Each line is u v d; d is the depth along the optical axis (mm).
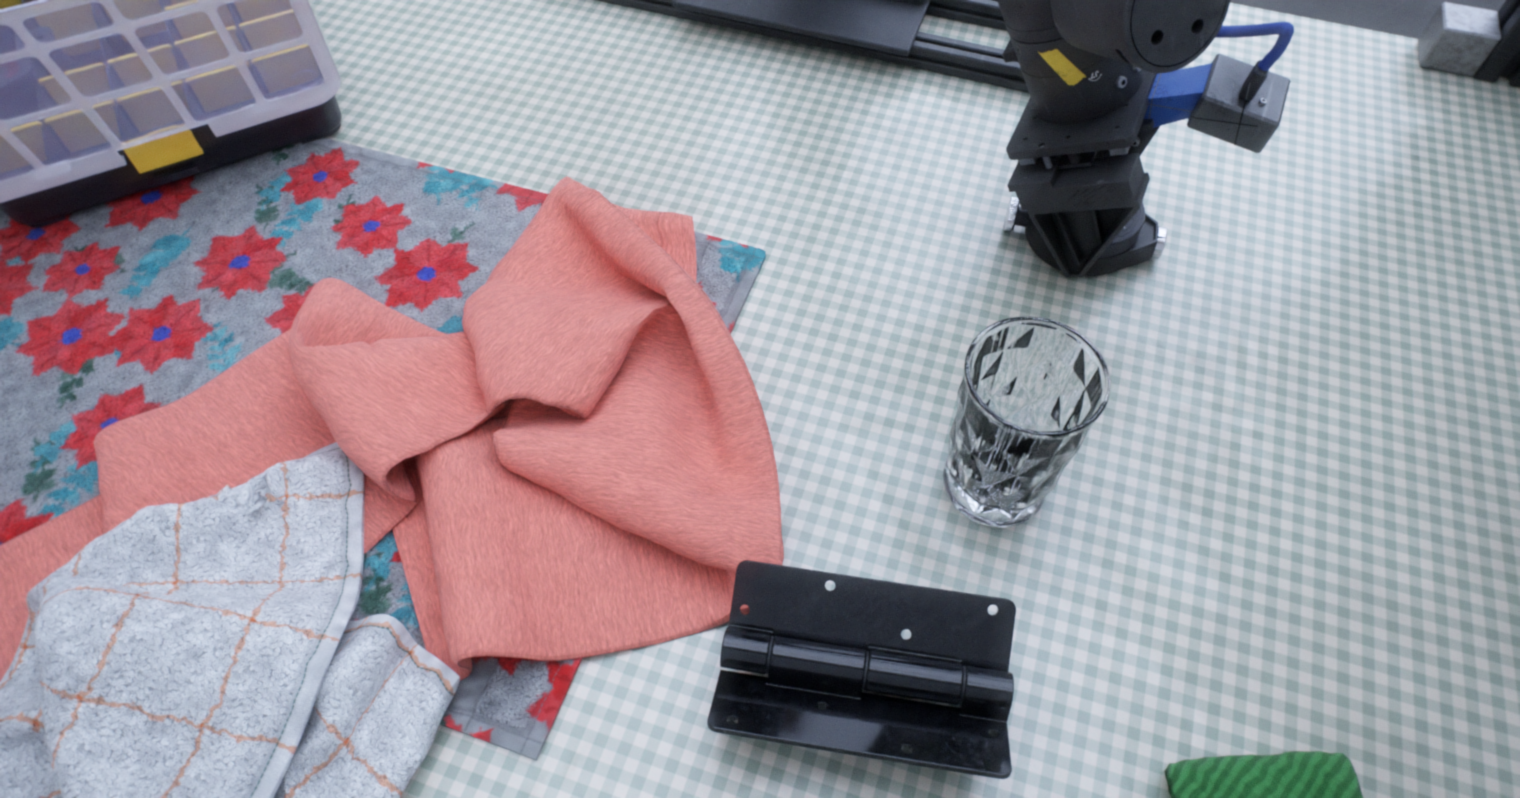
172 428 554
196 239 652
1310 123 725
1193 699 485
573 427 537
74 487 547
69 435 566
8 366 594
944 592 464
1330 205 677
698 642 501
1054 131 556
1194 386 591
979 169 695
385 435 514
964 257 649
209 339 605
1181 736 475
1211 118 523
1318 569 524
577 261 630
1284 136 717
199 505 501
